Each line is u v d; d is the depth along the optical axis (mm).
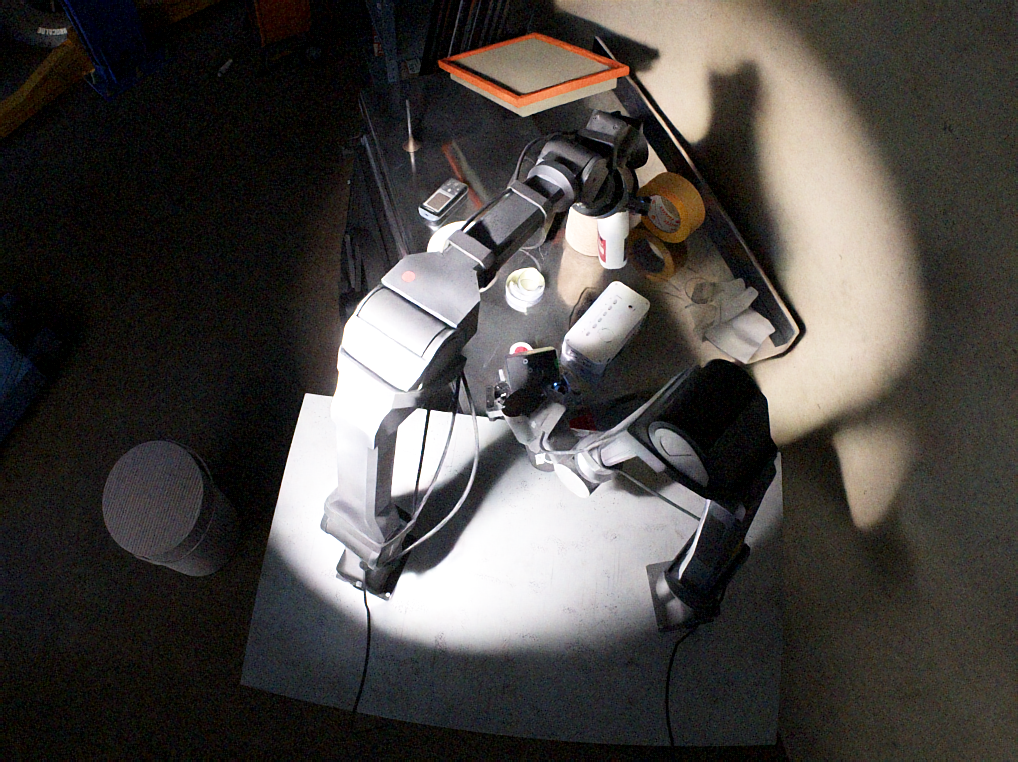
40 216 2340
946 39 622
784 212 1087
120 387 1984
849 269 963
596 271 1165
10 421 1787
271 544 837
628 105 1395
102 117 2650
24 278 2182
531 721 750
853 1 739
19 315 2040
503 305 1121
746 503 526
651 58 1343
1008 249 640
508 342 1087
